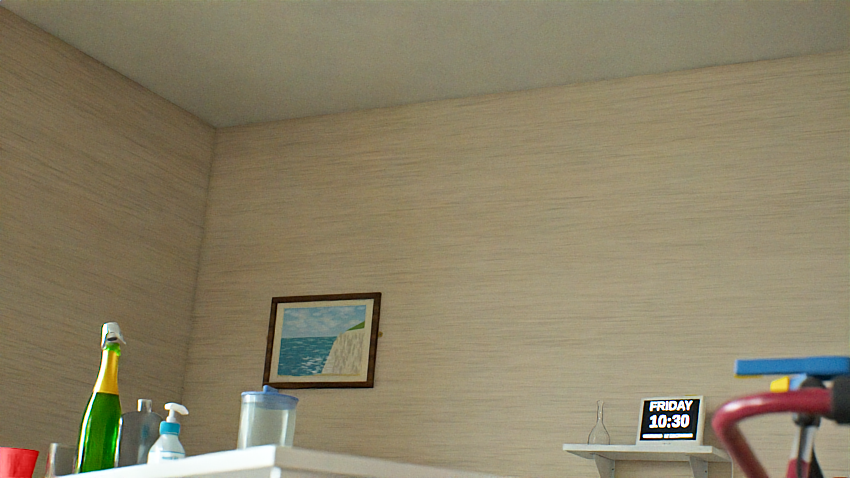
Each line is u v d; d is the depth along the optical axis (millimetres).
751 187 4175
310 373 4761
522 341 4406
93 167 4663
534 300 4426
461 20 4162
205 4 4195
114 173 4757
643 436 3998
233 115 5151
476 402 4425
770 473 3906
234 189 5172
